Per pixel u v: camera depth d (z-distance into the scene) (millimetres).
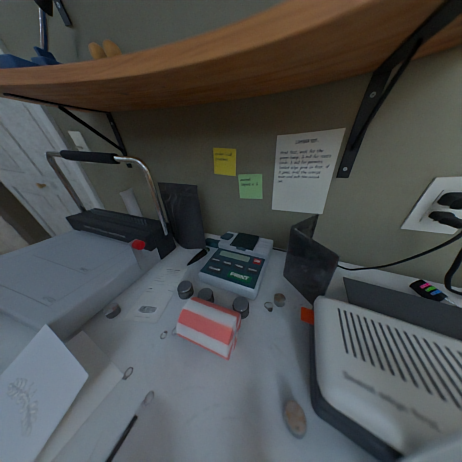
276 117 391
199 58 198
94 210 584
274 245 567
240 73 237
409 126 324
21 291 373
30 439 225
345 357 218
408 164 347
